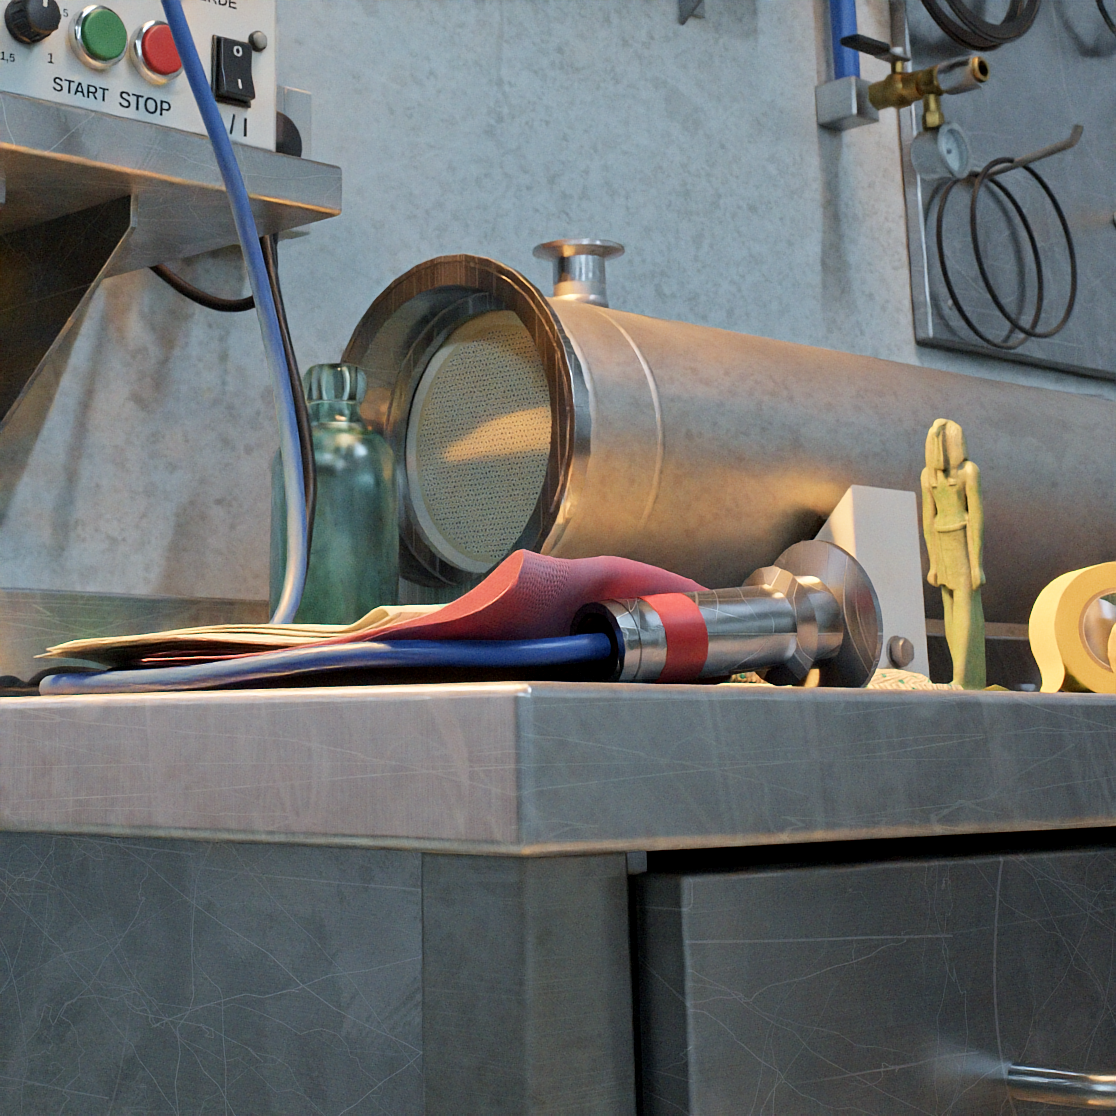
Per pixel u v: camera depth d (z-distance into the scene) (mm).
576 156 1449
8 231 1052
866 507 1140
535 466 1085
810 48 1658
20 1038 752
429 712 534
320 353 1260
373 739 547
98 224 996
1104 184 1882
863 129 1682
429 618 611
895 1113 592
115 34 976
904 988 606
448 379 1144
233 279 1229
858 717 594
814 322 1586
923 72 1584
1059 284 1796
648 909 563
